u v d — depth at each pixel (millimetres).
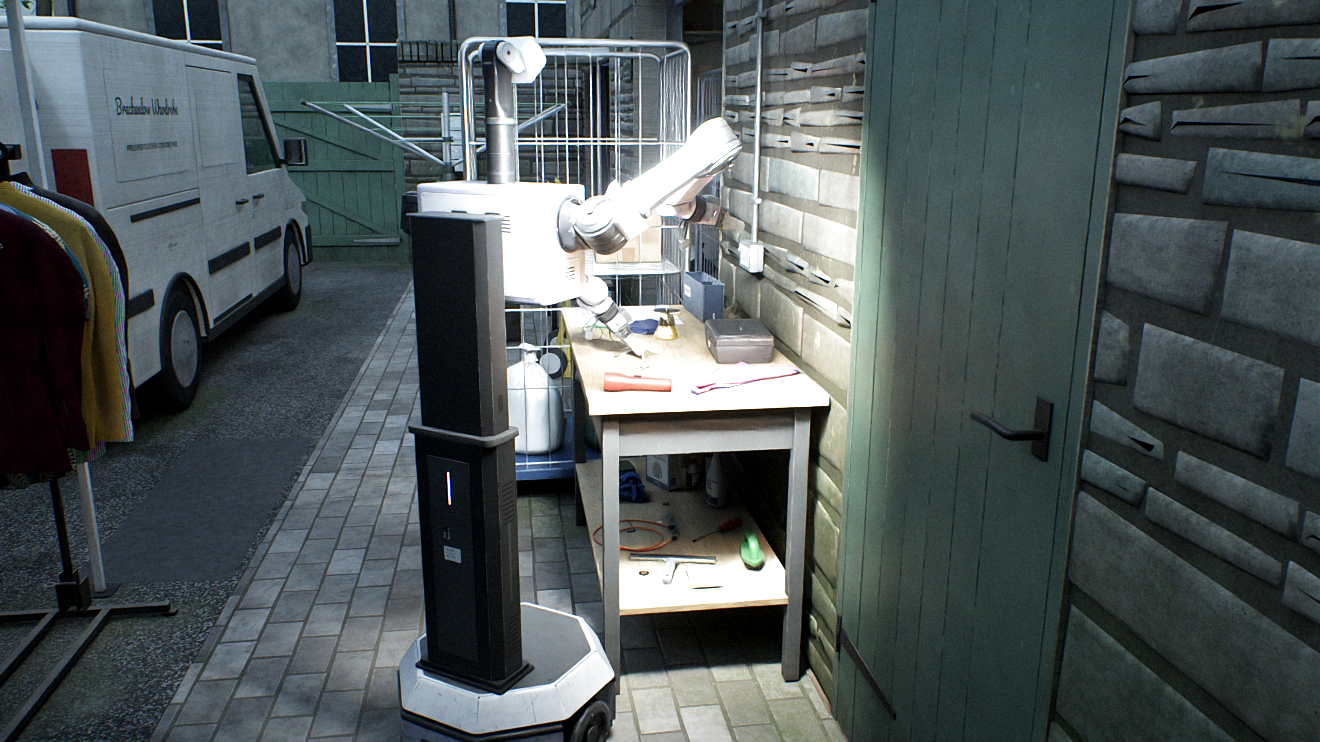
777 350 2948
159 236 4793
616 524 2521
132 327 4414
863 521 2283
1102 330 1336
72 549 3512
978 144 1670
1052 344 1458
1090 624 1395
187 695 2639
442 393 2114
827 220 2494
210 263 5557
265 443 4652
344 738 2460
